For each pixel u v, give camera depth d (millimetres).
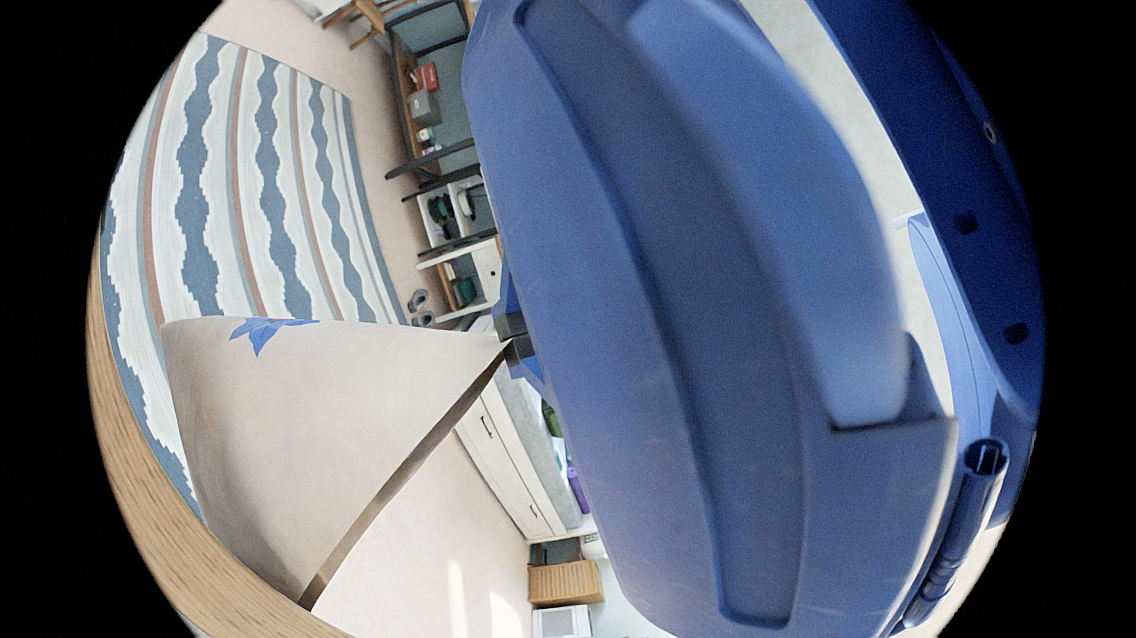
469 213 1847
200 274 301
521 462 1749
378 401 92
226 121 253
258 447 75
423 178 1974
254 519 61
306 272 753
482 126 62
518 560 1830
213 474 61
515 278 65
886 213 661
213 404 73
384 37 1093
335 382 93
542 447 1761
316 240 814
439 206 1769
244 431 75
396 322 1345
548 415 1832
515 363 101
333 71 747
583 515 2298
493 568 1421
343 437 84
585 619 1451
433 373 99
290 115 556
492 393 1546
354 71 937
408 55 1283
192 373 71
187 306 259
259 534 59
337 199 949
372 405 91
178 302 228
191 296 272
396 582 683
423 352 106
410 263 1637
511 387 1577
